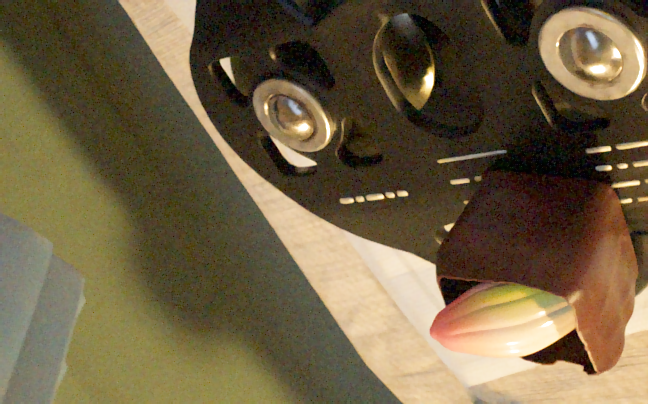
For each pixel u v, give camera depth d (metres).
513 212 0.244
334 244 0.362
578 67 0.223
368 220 0.293
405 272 0.349
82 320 0.484
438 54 0.287
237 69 0.292
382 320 0.369
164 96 0.531
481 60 0.241
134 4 0.355
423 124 0.263
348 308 0.376
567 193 0.244
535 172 0.253
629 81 0.223
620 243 0.245
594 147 0.241
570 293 0.228
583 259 0.231
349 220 0.297
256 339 0.534
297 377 0.543
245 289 0.536
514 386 0.351
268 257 0.547
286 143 0.286
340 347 0.562
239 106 0.290
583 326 0.234
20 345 0.081
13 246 0.088
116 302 0.495
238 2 0.271
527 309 0.240
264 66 0.275
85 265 0.490
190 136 0.535
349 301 0.373
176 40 0.352
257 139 0.294
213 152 0.540
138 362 0.496
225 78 0.290
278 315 0.544
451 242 0.244
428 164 0.269
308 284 0.558
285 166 0.299
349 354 0.564
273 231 0.552
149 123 0.523
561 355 0.256
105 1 0.522
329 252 0.365
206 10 0.279
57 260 0.092
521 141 0.250
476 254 0.240
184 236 0.522
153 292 0.507
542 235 0.237
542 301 0.240
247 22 0.270
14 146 0.482
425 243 0.291
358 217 0.294
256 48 0.273
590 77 0.224
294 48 0.277
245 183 0.374
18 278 0.086
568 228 0.236
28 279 0.086
